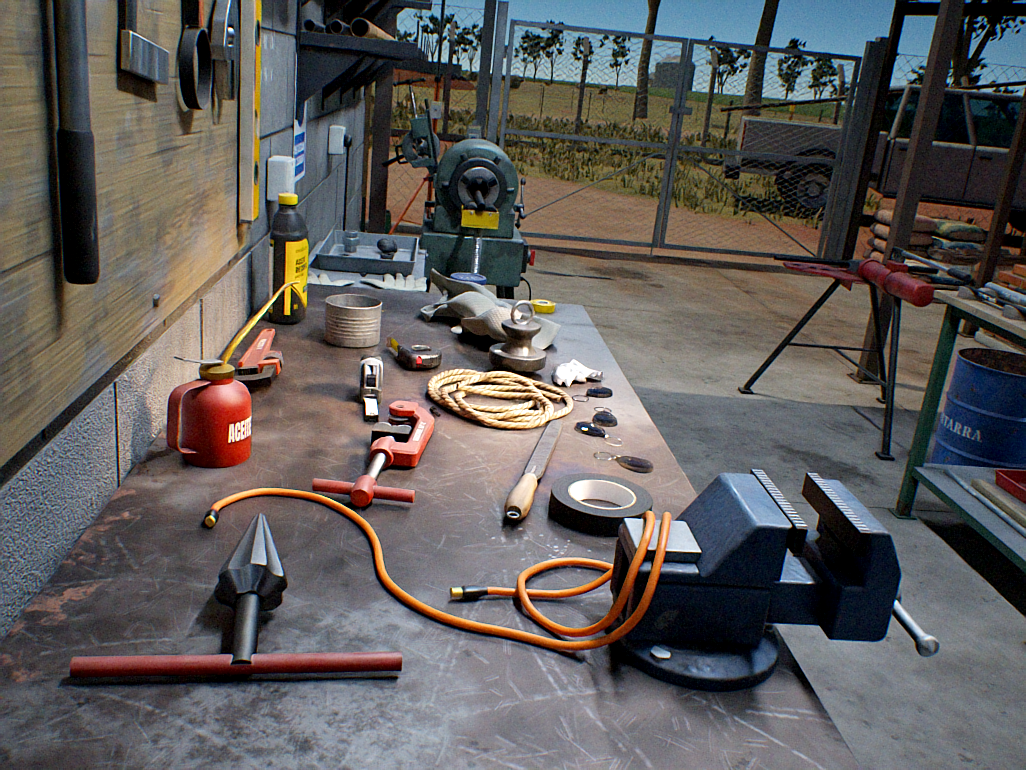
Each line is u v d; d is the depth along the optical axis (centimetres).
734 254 823.6
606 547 104.6
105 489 104.2
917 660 249.6
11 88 70.0
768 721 78.0
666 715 77.4
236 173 152.5
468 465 122.7
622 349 517.4
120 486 107.4
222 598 82.9
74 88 76.1
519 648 84.5
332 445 124.6
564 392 151.8
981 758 213.6
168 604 85.8
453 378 154.0
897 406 465.6
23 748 66.9
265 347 156.6
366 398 141.0
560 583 96.1
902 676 241.8
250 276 181.0
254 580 81.9
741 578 80.5
